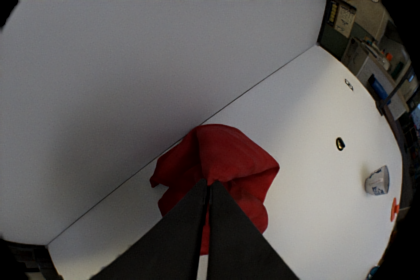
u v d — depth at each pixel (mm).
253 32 119
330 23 870
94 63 56
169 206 152
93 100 75
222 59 132
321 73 226
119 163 145
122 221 149
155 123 143
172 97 132
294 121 182
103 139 105
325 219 95
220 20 88
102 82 71
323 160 141
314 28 200
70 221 129
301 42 216
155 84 107
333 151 140
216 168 96
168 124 158
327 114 173
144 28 62
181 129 183
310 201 121
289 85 216
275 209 132
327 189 118
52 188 71
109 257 110
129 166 163
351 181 100
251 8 86
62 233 117
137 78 91
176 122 165
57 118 54
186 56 104
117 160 139
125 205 162
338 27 739
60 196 87
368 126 121
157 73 100
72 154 83
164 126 156
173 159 175
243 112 203
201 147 133
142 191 171
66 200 99
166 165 172
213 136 132
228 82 171
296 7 100
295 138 169
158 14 59
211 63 128
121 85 85
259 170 117
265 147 173
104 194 164
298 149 161
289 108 193
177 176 171
